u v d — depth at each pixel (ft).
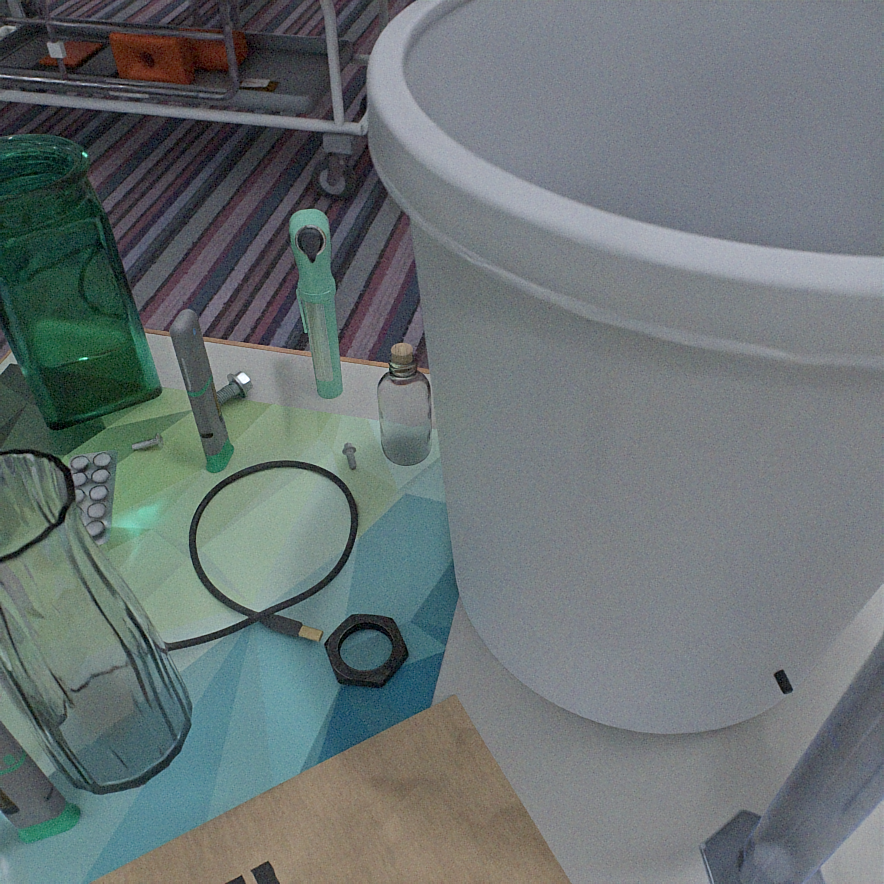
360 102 8.744
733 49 1.525
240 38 8.113
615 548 1.163
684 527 1.078
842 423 0.902
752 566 1.122
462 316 1.078
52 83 7.236
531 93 1.508
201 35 6.663
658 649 1.326
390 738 1.618
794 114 1.553
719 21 1.500
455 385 1.211
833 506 1.021
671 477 1.015
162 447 2.182
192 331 1.861
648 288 0.786
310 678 1.717
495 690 1.697
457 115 1.395
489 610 1.570
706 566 1.132
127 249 7.331
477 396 1.156
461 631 1.795
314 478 2.106
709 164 1.663
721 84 1.566
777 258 0.752
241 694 1.693
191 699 1.686
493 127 1.489
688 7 1.491
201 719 1.656
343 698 1.685
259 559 1.930
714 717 1.521
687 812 1.524
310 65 8.191
